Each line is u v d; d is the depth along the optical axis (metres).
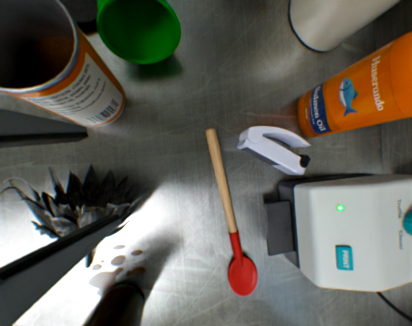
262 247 0.274
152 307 0.240
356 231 0.193
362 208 0.191
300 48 0.285
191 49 0.247
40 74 0.164
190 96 0.247
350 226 0.194
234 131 0.262
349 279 0.197
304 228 0.219
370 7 0.208
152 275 0.239
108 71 0.179
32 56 0.162
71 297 0.219
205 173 0.253
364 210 0.190
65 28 0.155
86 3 0.209
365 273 0.193
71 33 0.160
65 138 0.061
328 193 0.198
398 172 0.300
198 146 0.250
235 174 0.263
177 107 0.243
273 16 0.274
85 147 0.220
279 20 0.276
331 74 0.298
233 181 0.263
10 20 0.137
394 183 0.195
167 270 0.243
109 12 0.204
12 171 0.204
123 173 0.230
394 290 0.322
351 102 0.195
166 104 0.240
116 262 0.229
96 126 0.219
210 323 0.257
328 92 0.222
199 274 0.253
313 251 0.207
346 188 0.194
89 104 0.166
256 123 0.269
